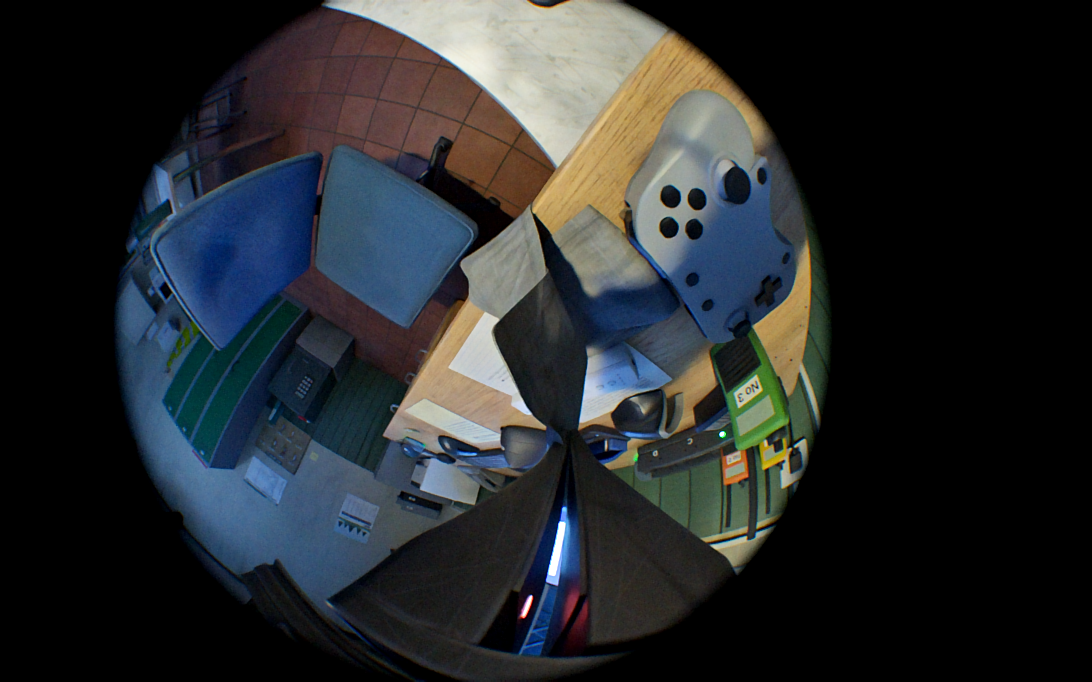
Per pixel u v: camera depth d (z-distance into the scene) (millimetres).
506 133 564
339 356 1695
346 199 420
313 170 331
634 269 111
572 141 124
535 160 614
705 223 55
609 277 127
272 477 1118
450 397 359
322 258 589
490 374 271
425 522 1549
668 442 289
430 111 538
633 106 54
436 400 387
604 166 89
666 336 156
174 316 958
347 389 1961
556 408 76
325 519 1169
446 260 500
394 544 1302
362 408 1935
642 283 113
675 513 262
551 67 78
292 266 504
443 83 443
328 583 741
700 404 199
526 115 118
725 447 174
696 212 54
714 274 68
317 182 378
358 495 1456
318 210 513
